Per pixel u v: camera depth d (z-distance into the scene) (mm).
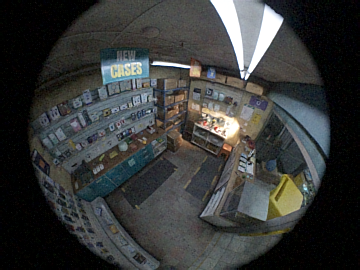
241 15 58
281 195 562
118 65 360
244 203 594
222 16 60
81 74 764
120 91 1362
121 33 298
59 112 586
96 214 810
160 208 1487
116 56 323
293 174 1336
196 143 3148
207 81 2311
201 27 296
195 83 2580
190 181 2094
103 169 1312
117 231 706
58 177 523
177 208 1520
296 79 346
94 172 1175
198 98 2758
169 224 1209
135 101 1678
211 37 404
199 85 2535
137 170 2081
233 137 2569
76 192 738
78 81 772
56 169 560
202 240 906
